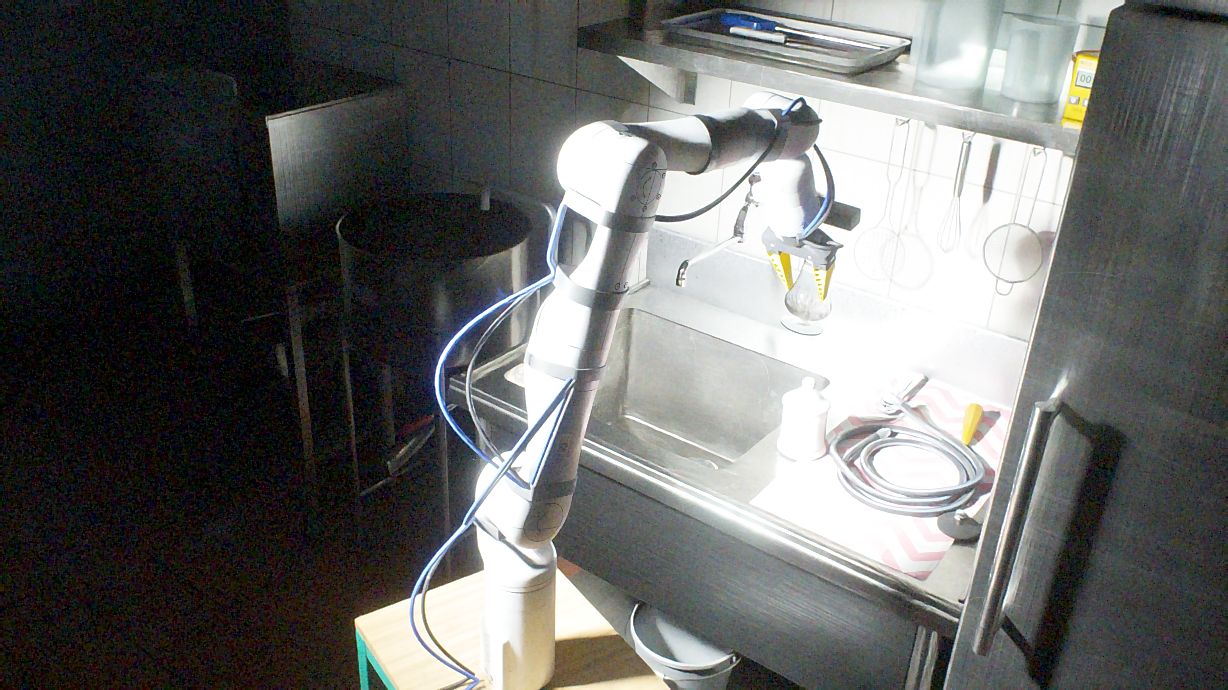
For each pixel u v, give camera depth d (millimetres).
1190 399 1095
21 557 2746
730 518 1703
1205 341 1067
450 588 1608
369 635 1513
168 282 4148
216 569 2738
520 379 2121
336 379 3084
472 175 2722
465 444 3129
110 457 3155
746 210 2107
